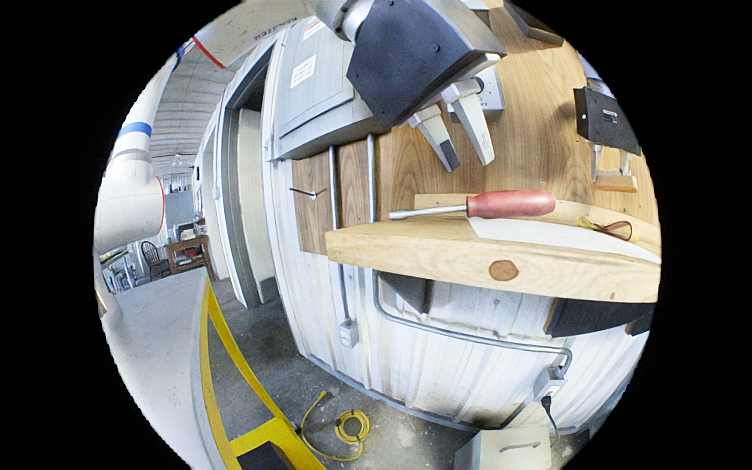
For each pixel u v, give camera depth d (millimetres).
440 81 82
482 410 423
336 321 678
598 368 178
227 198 1157
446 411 513
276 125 399
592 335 207
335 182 437
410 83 93
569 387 242
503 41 137
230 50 54
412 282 262
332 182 434
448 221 185
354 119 279
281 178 640
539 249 60
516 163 237
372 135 347
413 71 82
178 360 63
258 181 1350
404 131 325
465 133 268
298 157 474
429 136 140
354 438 478
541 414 297
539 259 60
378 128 324
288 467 202
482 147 108
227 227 1196
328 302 673
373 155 361
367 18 56
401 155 344
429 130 136
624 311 66
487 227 124
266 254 1532
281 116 367
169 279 195
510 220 211
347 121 287
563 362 250
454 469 285
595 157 112
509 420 361
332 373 822
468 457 262
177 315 111
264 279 1531
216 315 282
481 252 74
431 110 130
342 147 413
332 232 121
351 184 429
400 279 204
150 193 118
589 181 161
